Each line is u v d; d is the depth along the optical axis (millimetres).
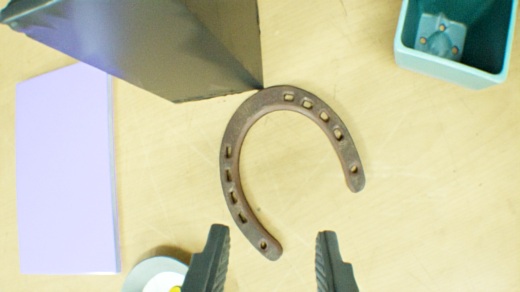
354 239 355
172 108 421
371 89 362
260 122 391
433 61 264
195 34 246
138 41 246
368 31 367
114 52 258
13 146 492
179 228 407
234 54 296
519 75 322
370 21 367
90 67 448
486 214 322
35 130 467
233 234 389
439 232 333
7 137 497
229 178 395
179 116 418
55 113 459
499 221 318
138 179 427
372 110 360
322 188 368
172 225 410
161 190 417
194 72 320
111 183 428
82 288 439
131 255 422
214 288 173
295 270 369
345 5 375
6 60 511
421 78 349
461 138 334
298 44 386
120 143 438
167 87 353
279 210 378
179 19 223
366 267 350
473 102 333
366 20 368
